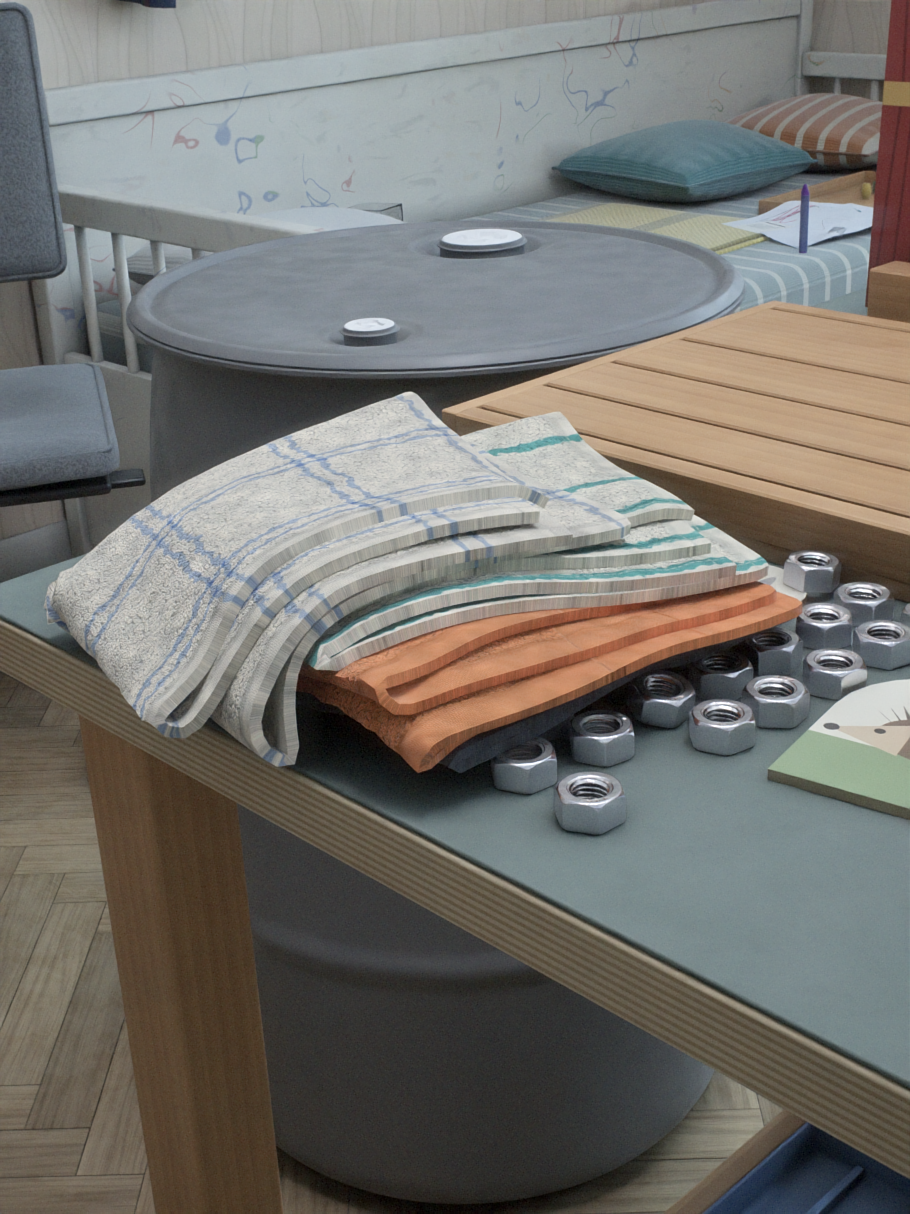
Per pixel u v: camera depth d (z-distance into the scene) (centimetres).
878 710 52.6
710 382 78.7
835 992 40.2
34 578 66.9
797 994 40.2
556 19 322.1
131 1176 142.0
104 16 253.7
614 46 328.6
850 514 61.8
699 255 132.0
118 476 214.0
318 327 114.9
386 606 50.9
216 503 56.8
